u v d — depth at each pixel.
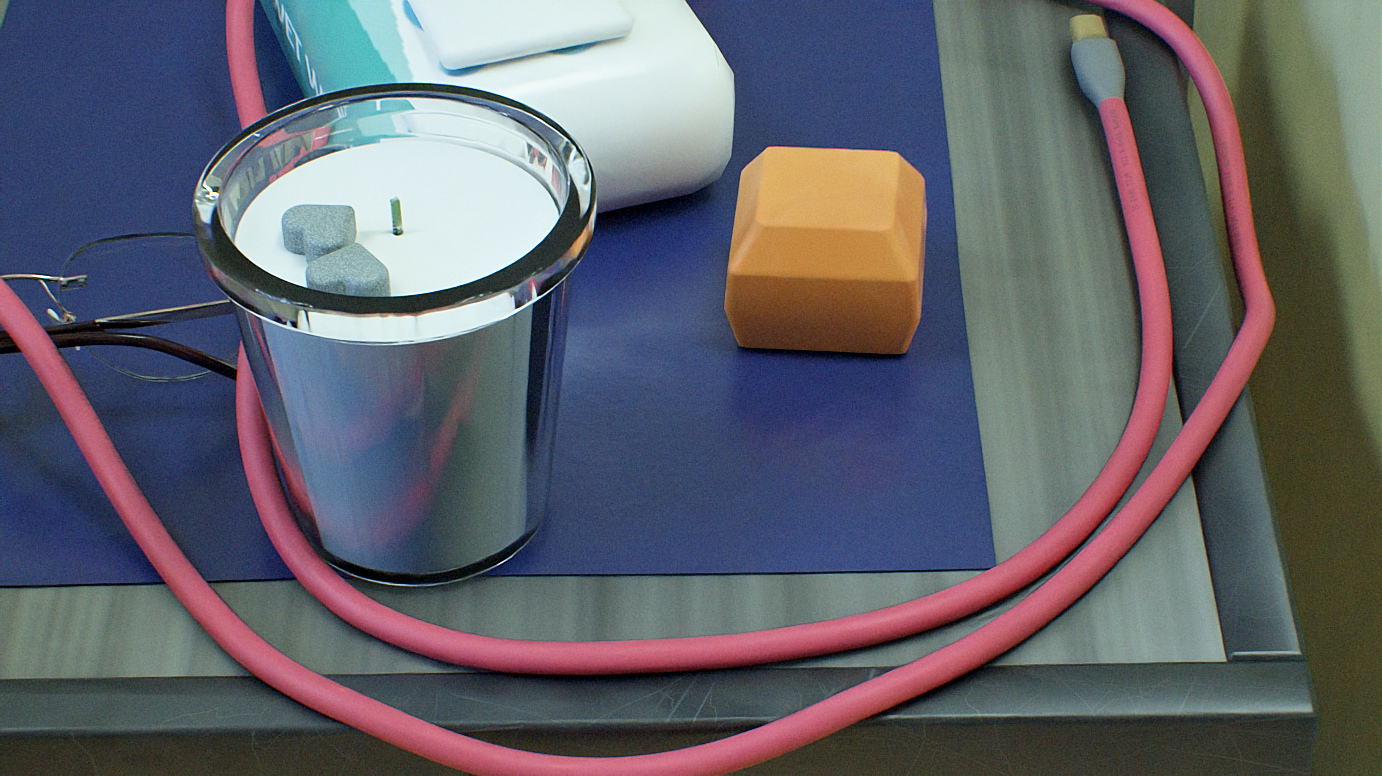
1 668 0.755
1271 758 0.744
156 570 0.779
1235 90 1.157
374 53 0.865
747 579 0.775
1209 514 0.789
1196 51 0.939
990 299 0.858
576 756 0.742
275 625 0.765
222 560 0.781
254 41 0.908
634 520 0.791
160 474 0.806
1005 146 0.912
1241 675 0.746
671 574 0.776
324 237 0.728
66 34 0.962
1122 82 0.920
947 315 0.852
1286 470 1.063
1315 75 1.003
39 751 0.740
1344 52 0.961
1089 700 0.740
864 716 0.733
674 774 0.728
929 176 0.900
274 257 0.736
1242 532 0.784
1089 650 0.754
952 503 0.794
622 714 0.739
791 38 0.955
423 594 0.772
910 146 0.912
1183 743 0.741
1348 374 0.959
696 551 0.782
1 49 0.956
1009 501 0.795
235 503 0.797
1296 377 1.042
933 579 0.774
